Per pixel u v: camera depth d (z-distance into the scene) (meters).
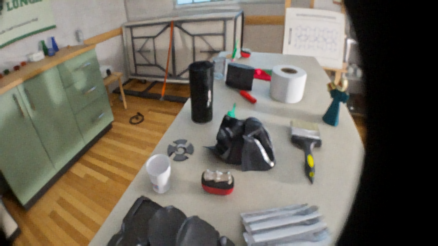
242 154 0.503
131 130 2.122
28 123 1.265
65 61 1.499
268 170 0.502
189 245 0.345
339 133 0.564
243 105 0.796
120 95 2.701
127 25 2.710
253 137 0.533
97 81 1.859
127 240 0.370
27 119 1.255
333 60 1.372
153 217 0.397
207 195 0.469
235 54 1.262
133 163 1.685
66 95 1.551
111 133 2.125
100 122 1.963
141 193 0.500
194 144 0.634
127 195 0.500
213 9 2.264
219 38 2.150
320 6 1.686
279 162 0.518
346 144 0.517
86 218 1.276
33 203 1.396
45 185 1.498
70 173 1.670
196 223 0.383
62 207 1.366
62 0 1.878
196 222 0.385
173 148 0.626
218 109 0.796
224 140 0.571
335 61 1.365
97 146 1.959
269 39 2.108
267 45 2.149
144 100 2.710
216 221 0.411
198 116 0.707
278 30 2.016
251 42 2.225
